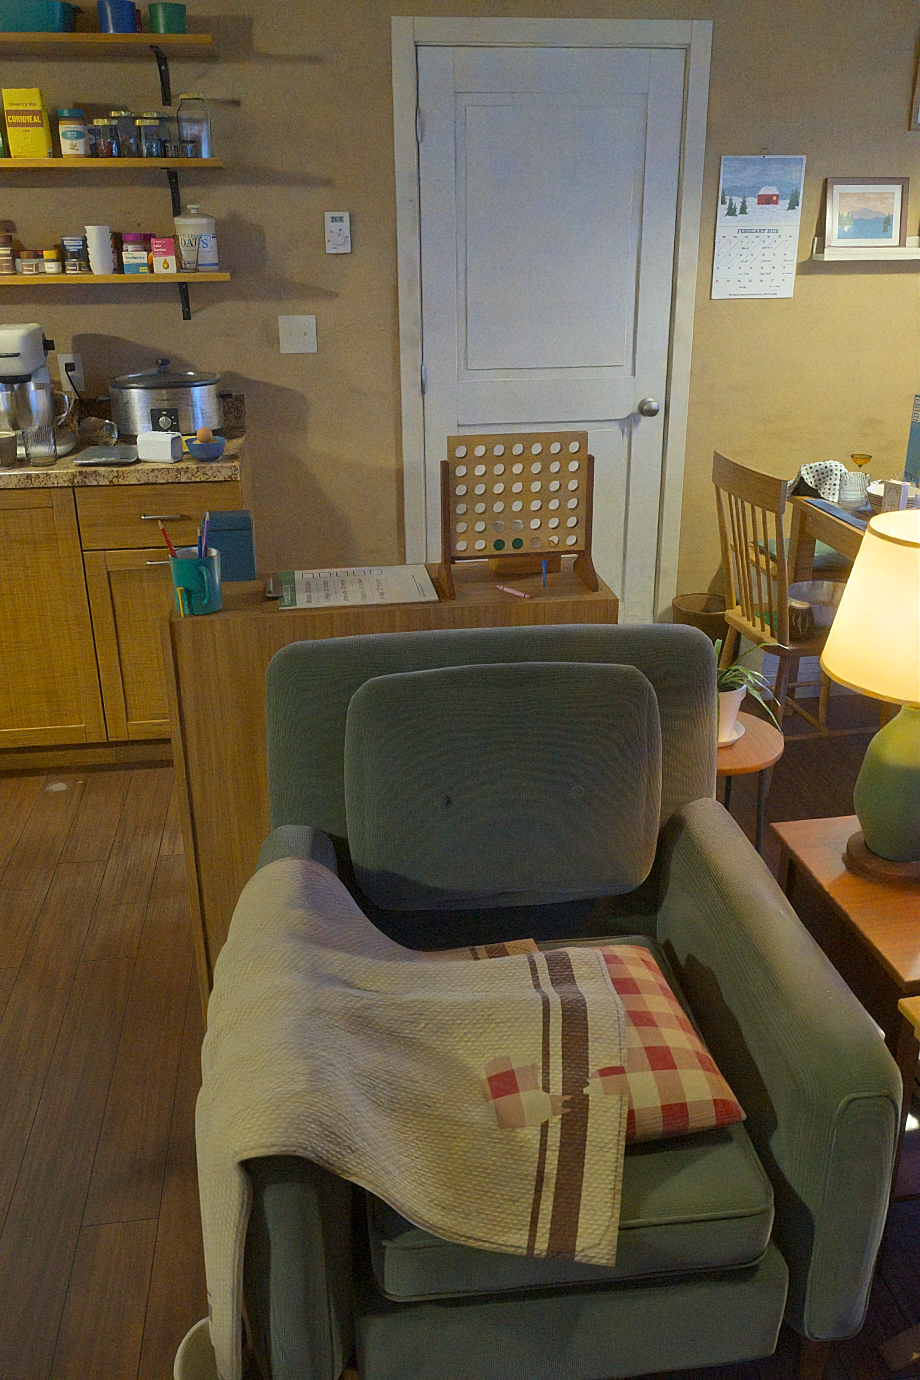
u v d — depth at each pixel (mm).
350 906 1781
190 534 3227
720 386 3906
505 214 3614
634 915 2034
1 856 3020
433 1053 1499
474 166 3550
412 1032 1503
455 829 1844
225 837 2117
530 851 1870
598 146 3577
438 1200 1368
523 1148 1414
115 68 3317
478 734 1809
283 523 3878
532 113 3517
